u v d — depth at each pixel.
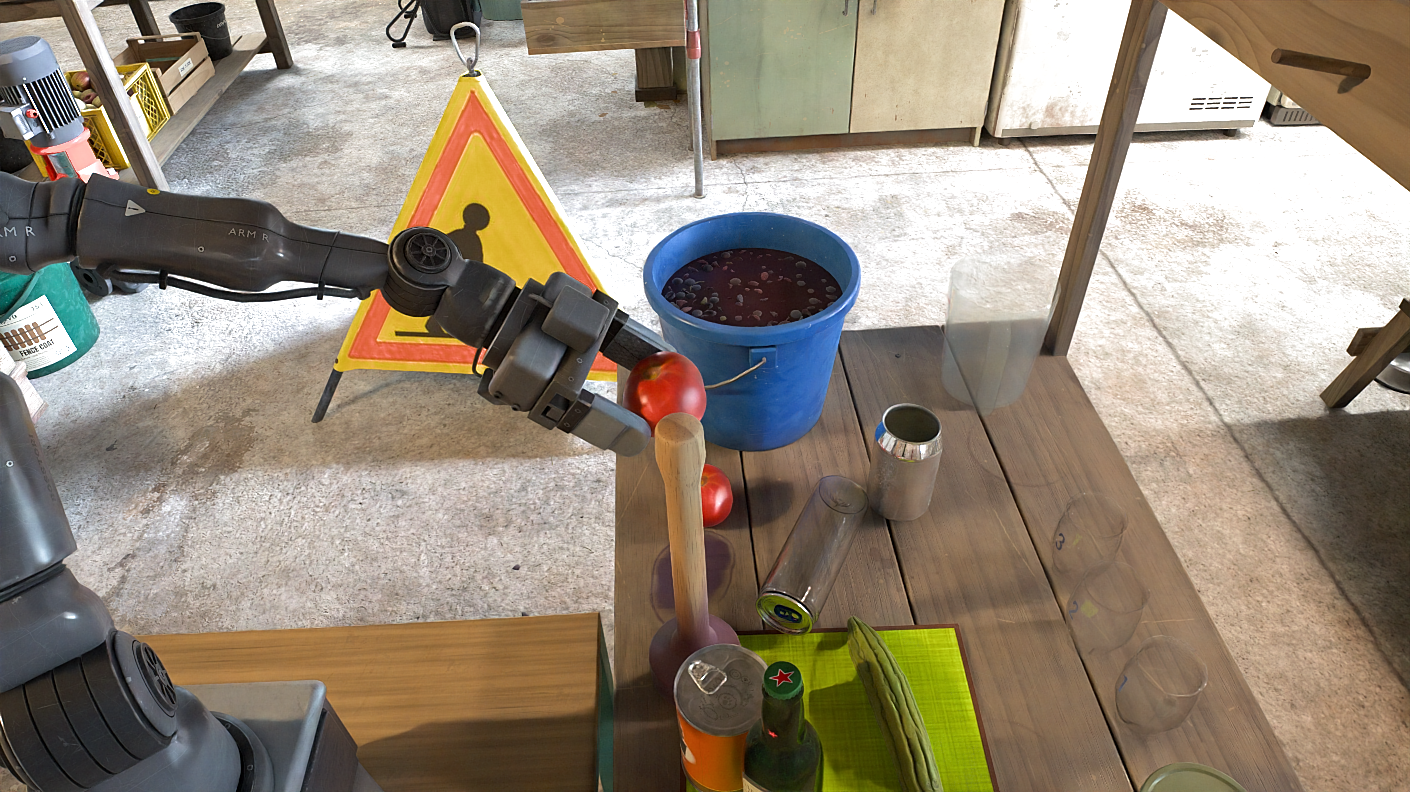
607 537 1.852
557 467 2.007
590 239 2.722
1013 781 0.698
